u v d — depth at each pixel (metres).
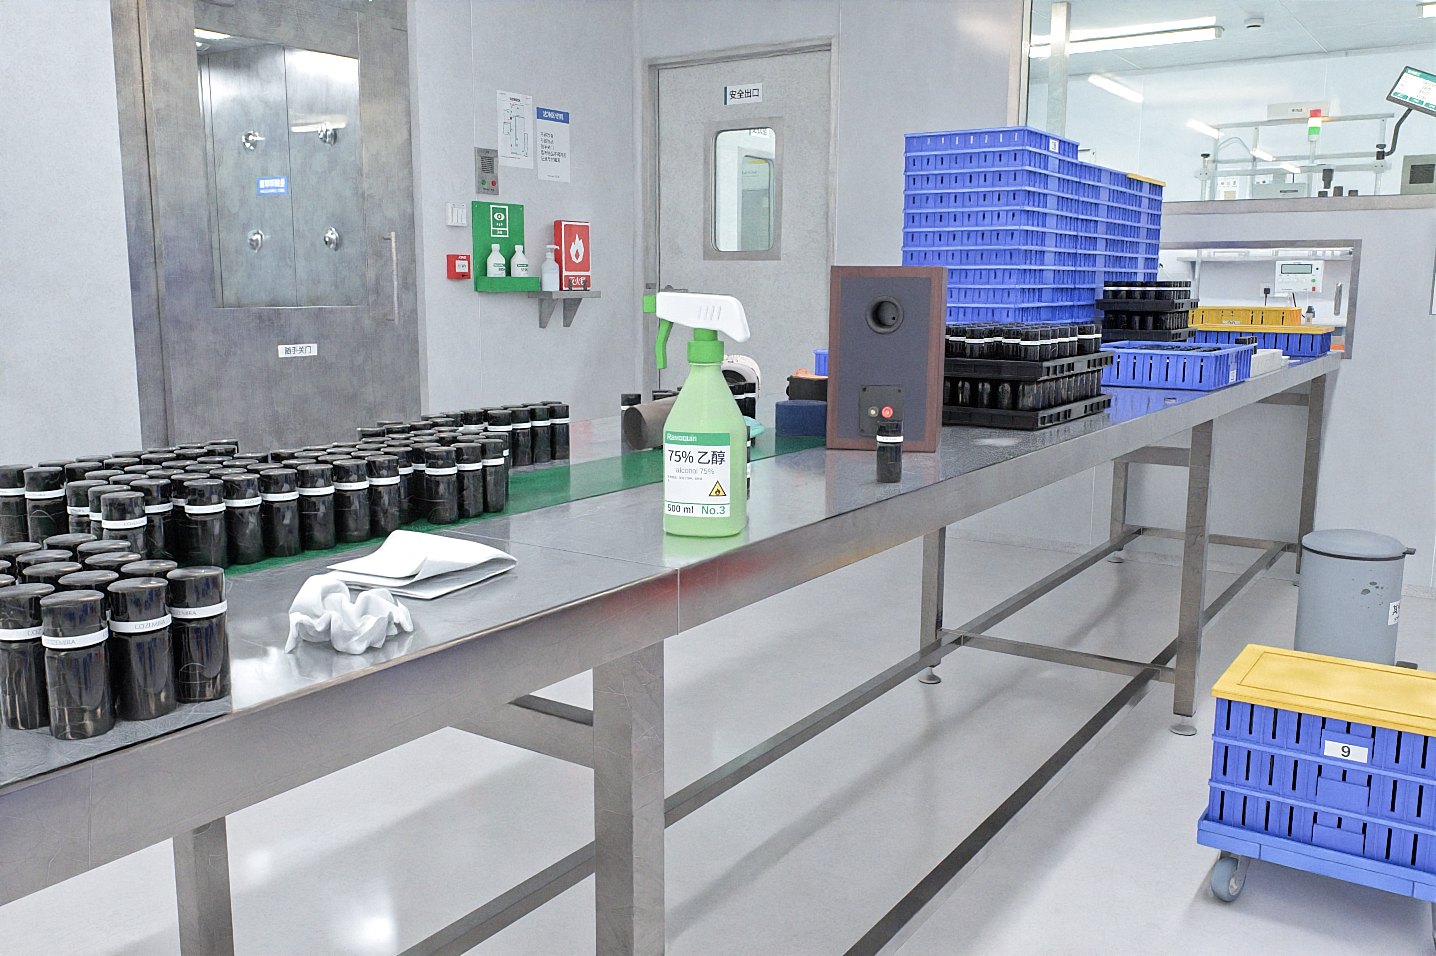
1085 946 1.932
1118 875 2.164
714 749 2.740
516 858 2.220
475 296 4.933
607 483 1.383
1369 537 3.185
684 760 2.676
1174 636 3.628
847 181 5.116
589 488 1.349
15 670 0.618
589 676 3.242
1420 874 1.868
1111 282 3.168
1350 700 1.955
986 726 2.888
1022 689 3.151
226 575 0.947
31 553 0.710
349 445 1.177
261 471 1.009
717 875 2.159
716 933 1.967
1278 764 1.979
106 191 3.638
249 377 4.102
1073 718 2.943
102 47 3.587
